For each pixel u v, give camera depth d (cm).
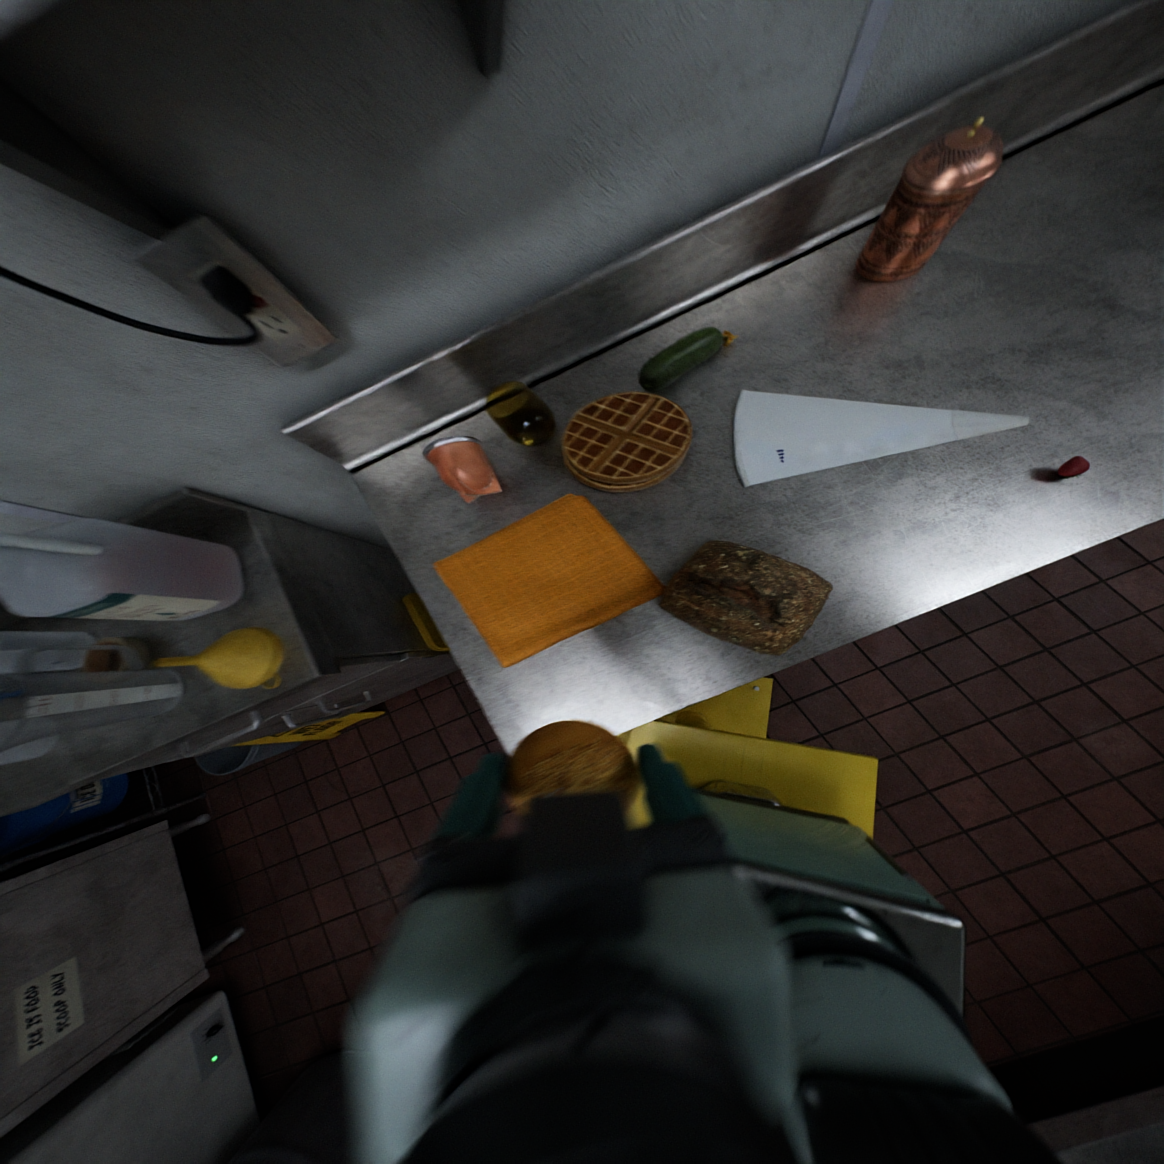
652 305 53.8
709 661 44.2
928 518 43.5
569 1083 5.5
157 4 22.4
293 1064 122.0
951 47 40.4
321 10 24.6
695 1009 7.1
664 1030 6.5
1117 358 43.7
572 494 51.0
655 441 47.5
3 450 41.3
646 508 49.7
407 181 33.8
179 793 150.4
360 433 54.9
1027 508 41.9
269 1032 125.1
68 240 29.4
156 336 37.2
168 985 110.5
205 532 62.3
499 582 49.7
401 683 103.1
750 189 46.3
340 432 53.4
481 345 49.2
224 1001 124.9
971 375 46.2
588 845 9.3
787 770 55.2
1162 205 46.6
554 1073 5.6
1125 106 50.4
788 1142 5.8
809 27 34.6
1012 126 49.4
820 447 46.6
